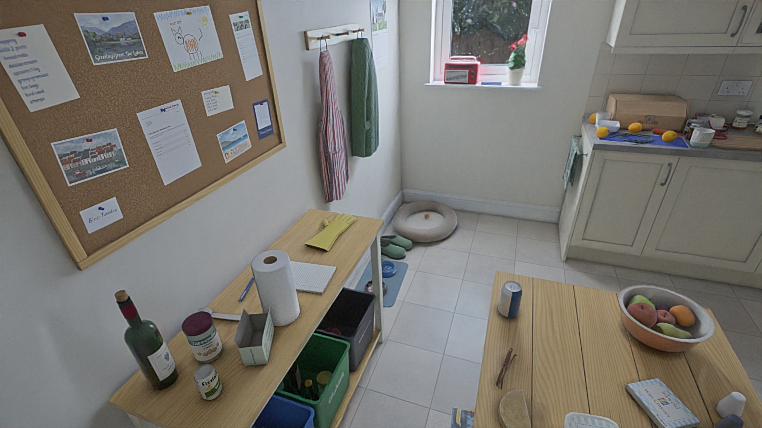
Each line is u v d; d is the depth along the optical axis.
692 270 2.443
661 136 2.230
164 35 1.000
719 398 0.968
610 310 1.250
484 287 2.474
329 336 1.722
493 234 3.021
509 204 3.196
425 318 2.256
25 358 0.813
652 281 2.457
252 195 1.463
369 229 1.666
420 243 2.953
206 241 1.267
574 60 2.534
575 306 1.273
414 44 2.840
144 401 0.974
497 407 0.972
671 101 2.280
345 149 2.105
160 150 1.038
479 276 2.574
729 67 2.268
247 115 1.353
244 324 1.088
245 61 1.303
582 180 2.376
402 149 3.308
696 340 1.001
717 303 2.263
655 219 2.310
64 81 0.797
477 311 2.288
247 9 1.278
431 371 1.933
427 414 1.733
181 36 1.049
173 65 1.038
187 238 1.188
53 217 0.807
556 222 3.126
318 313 1.226
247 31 1.292
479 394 1.005
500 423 0.935
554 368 1.065
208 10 1.124
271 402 1.455
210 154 1.213
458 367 1.947
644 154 2.155
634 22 2.085
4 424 0.793
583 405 0.967
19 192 0.761
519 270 2.612
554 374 1.049
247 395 0.977
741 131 2.255
